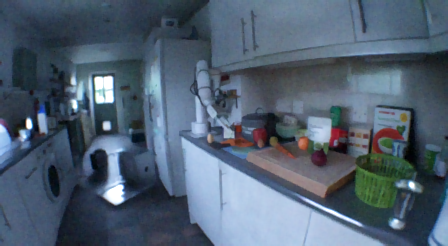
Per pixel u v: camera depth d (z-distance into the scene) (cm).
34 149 121.0
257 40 102.5
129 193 223.4
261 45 100.6
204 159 123.1
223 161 102.7
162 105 198.7
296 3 77.0
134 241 140.4
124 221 167.5
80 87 507.6
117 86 568.2
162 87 196.4
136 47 427.9
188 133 144.4
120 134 588.6
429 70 49.4
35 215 90.3
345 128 91.1
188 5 228.6
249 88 172.1
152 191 235.4
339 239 42.8
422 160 55.4
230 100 203.5
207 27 231.9
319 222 49.9
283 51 89.1
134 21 260.9
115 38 301.4
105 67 540.5
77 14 188.2
